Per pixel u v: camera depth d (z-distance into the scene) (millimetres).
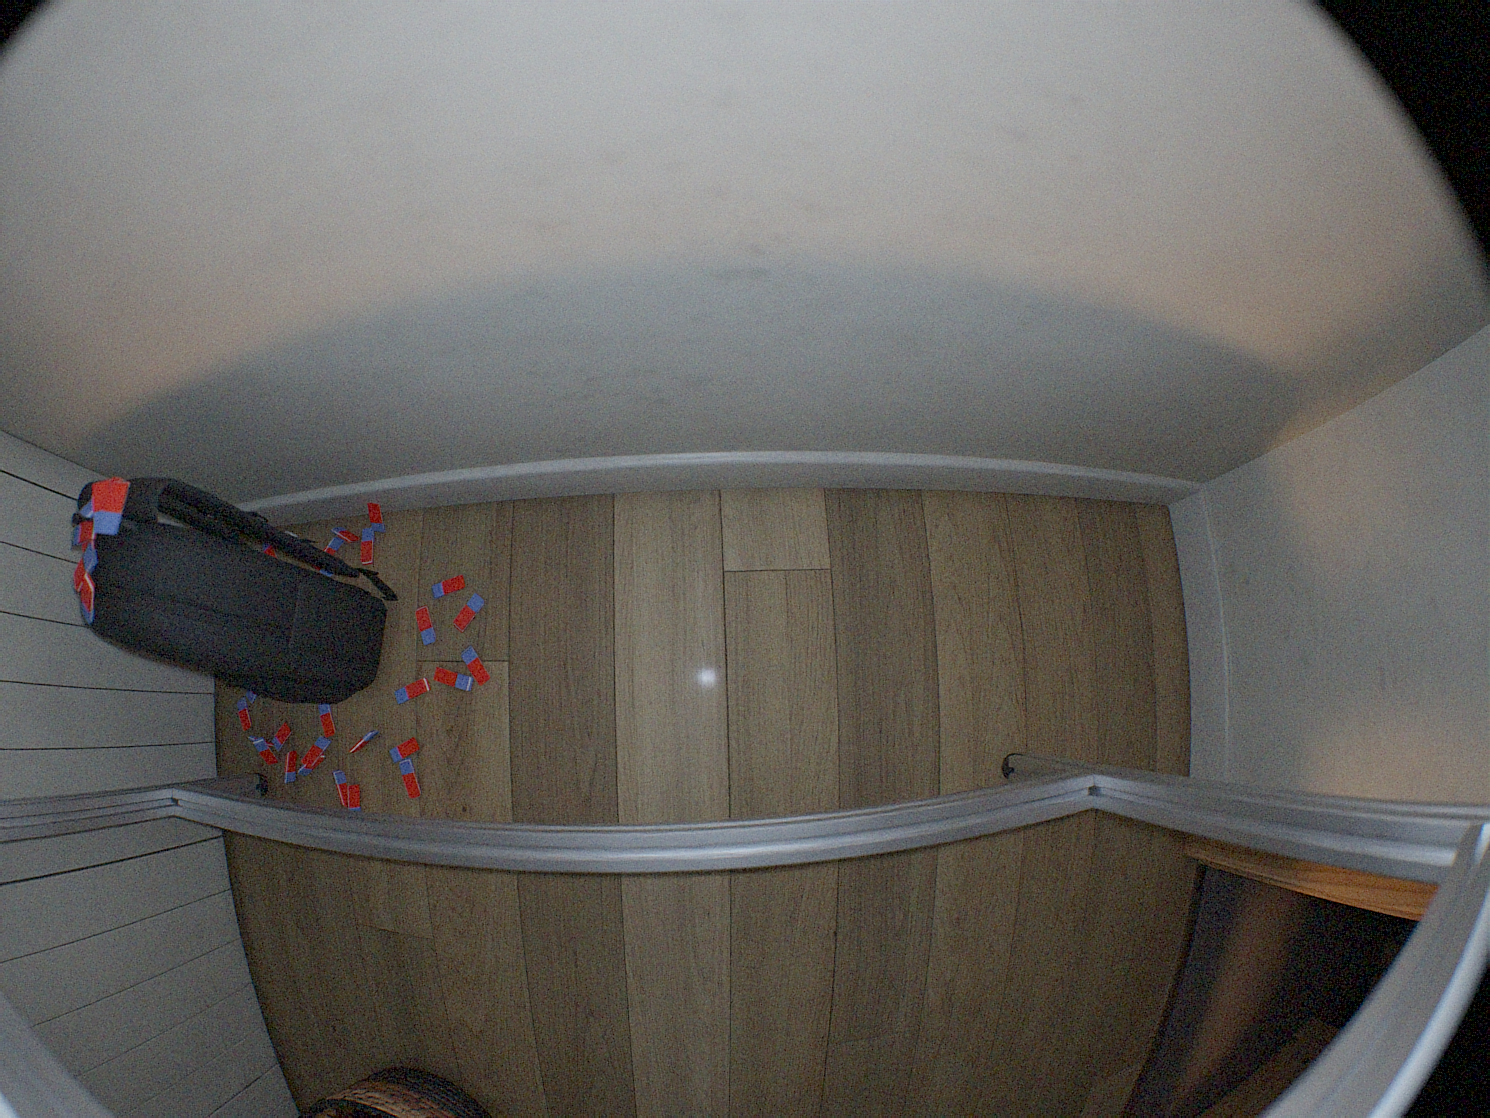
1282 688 467
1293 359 266
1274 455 458
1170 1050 559
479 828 501
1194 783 335
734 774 705
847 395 519
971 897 661
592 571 750
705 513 755
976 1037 621
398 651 747
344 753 728
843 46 154
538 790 712
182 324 281
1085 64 117
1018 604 719
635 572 748
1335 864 139
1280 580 475
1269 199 126
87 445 391
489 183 243
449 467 668
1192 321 289
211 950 587
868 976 652
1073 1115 561
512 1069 646
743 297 371
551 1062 647
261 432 493
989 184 228
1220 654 608
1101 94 131
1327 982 482
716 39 157
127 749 518
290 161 182
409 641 748
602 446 640
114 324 239
